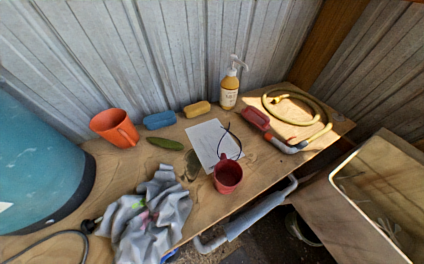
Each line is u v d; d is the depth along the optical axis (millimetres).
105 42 344
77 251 273
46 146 260
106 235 276
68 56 336
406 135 571
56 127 436
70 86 375
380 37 536
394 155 521
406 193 517
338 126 579
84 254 267
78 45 320
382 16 497
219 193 372
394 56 512
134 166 416
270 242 933
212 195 368
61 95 378
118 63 395
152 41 396
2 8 220
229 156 452
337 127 574
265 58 686
